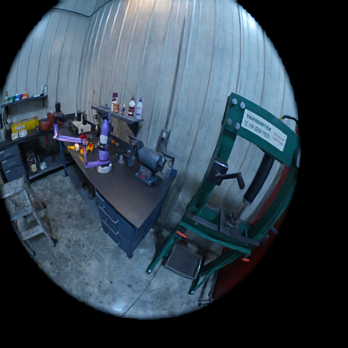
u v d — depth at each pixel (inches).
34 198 32.88
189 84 33.23
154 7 29.31
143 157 34.68
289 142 7.57
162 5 27.29
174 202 46.79
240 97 13.33
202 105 32.64
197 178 38.96
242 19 12.95
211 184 20.12
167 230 53.48
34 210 22.92
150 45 36.73
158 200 30.81
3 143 22.57
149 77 41.11
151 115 43.88
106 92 57.79
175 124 39.58
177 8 24.89
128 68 45.72
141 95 45.07
